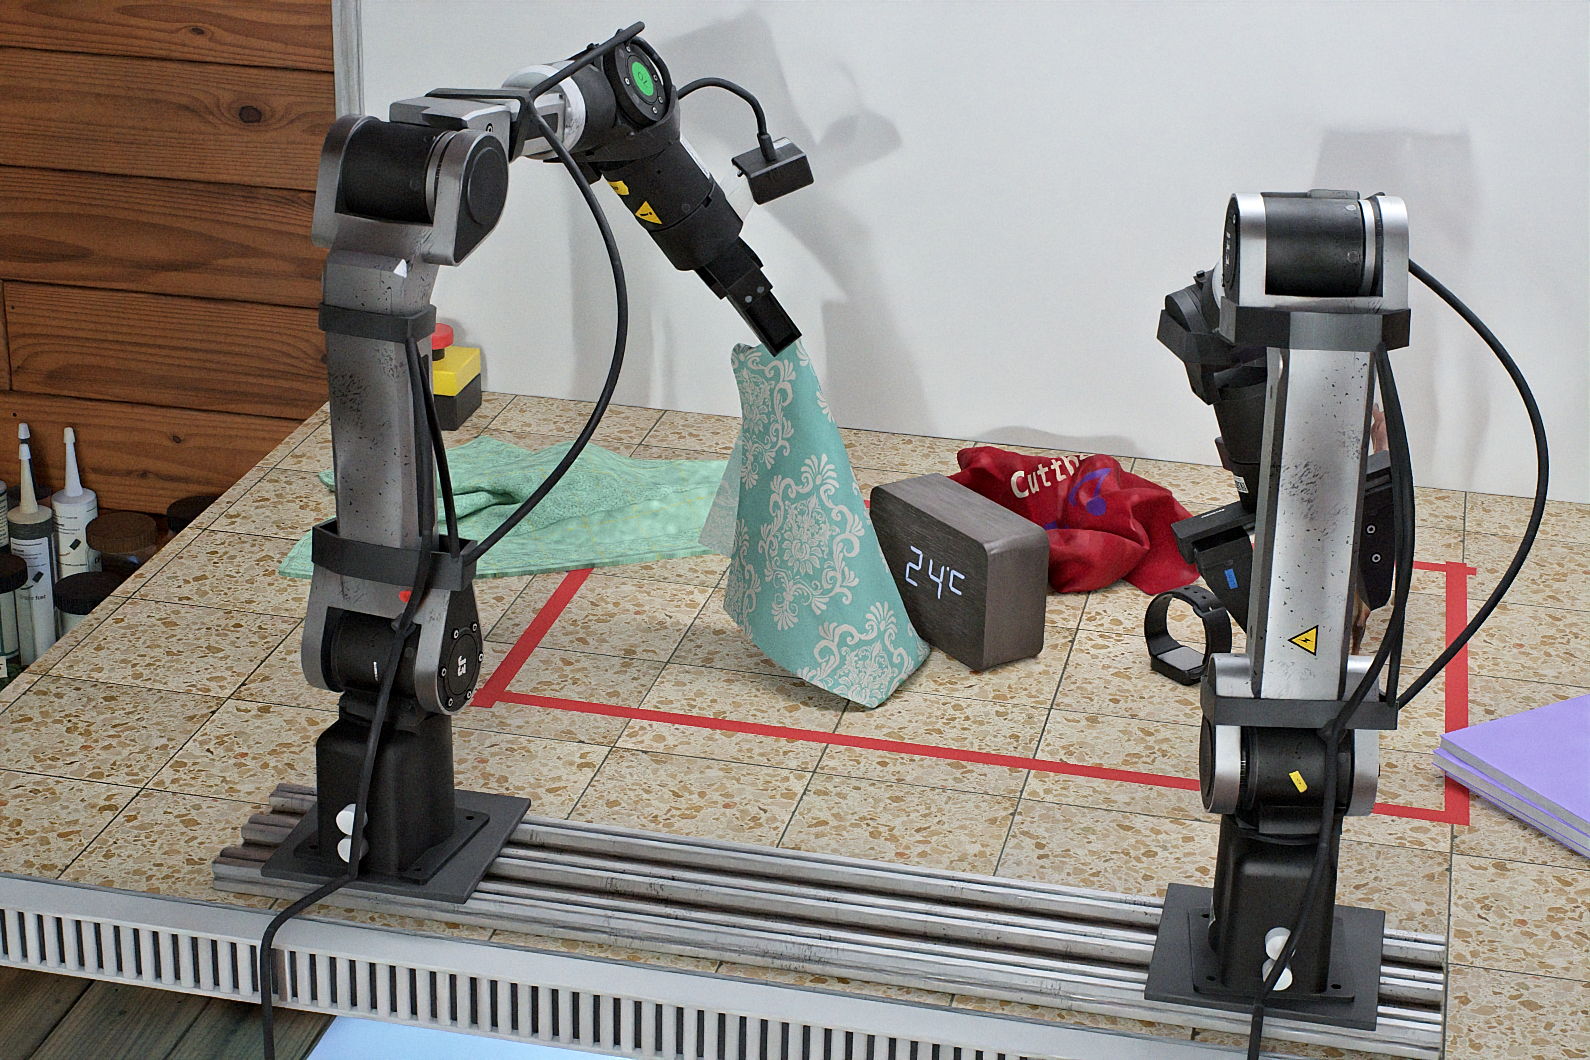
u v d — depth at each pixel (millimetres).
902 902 1718
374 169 1629
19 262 3333
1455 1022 1647
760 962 1683
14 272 3339
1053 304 2433
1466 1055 1615
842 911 1709
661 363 2534
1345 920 1699
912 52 2379
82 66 3224
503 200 1663
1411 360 2381
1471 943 1729
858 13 2377
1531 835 1857
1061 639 2120
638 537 2266
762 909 1725
